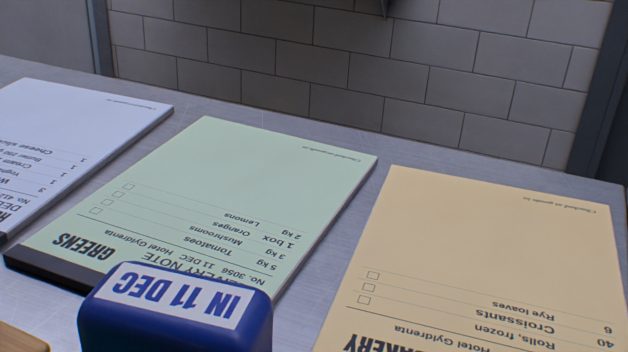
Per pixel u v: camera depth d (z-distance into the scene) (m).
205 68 1.776
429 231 0.394
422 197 0.428
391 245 0.379
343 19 1.564
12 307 0.328
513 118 1.522
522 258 0.374
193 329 0.207
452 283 0.352
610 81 1.399
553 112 1.481
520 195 0.436
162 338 0.208
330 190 0.430
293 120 0.536
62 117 0.506
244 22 1.667
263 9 1.630
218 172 0.443
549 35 1.407
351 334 0.314
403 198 0.425
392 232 0.391
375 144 0.505
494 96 1.514
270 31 1.651
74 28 1.887
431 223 0.401
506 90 1.497
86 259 0.355
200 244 0.371
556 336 0.320
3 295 0.336
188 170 0.444
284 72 1.691
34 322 0.320
